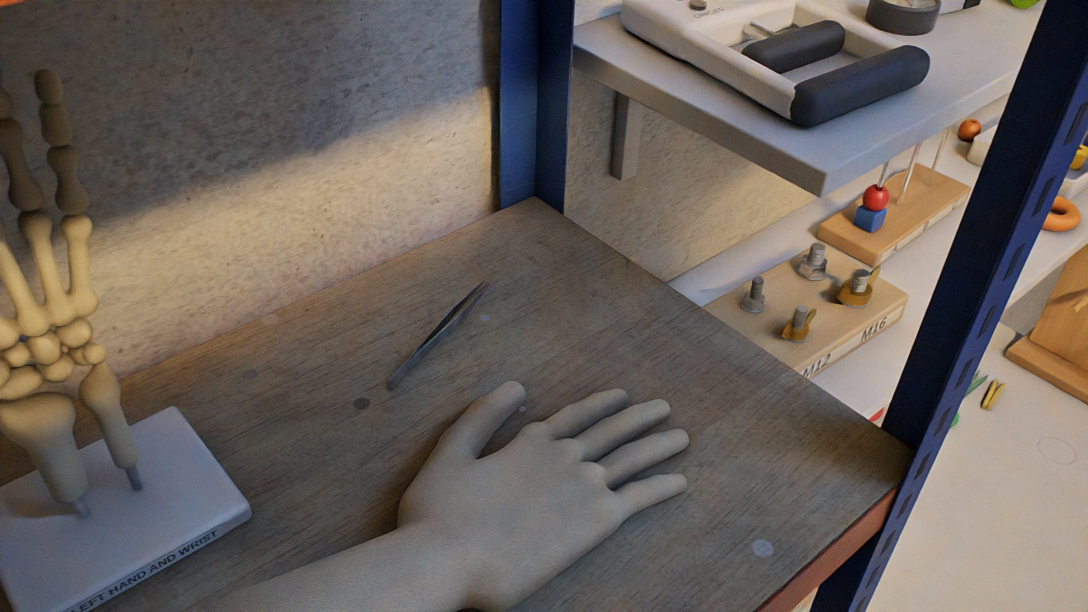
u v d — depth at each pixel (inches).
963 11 30.60
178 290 24.19
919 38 28.82
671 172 36.62
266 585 16.69
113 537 19.20
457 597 17.76
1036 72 16.72
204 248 24.06
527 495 19.38
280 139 23.90
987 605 47.61
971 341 18.76
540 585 18.53
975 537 50.86
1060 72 16.40
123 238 22.39
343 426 22.48
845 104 24.10
